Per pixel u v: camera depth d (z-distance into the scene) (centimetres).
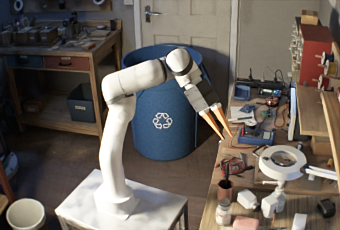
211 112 348.4
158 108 271.2
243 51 314.6
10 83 301.6
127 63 291.5
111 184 128.5
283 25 297.5
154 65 110.7
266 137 177.8
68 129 313.2
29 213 202.8
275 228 118.6
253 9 295.9
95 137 325.0
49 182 266.5
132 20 318.7
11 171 266.4
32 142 313.7
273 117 202.0
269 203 129.6
